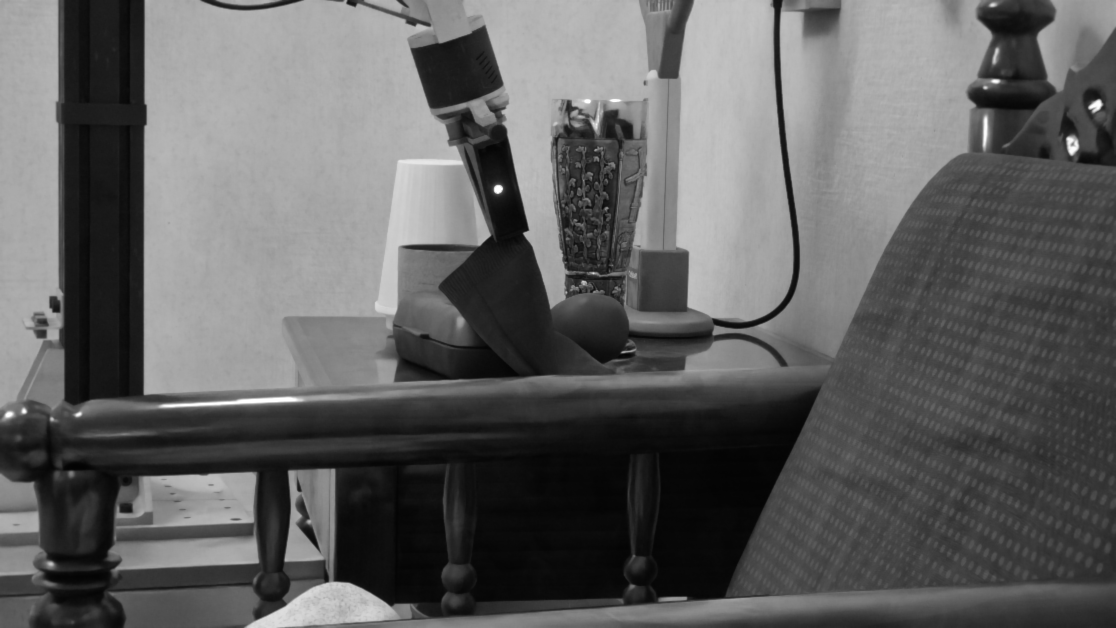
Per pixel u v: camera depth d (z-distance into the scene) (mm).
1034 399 938
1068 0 1301
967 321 1052
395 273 1709
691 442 1244
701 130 2187
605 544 1458
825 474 1145
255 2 2197
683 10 1710
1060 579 741
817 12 1801
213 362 2235
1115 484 836
